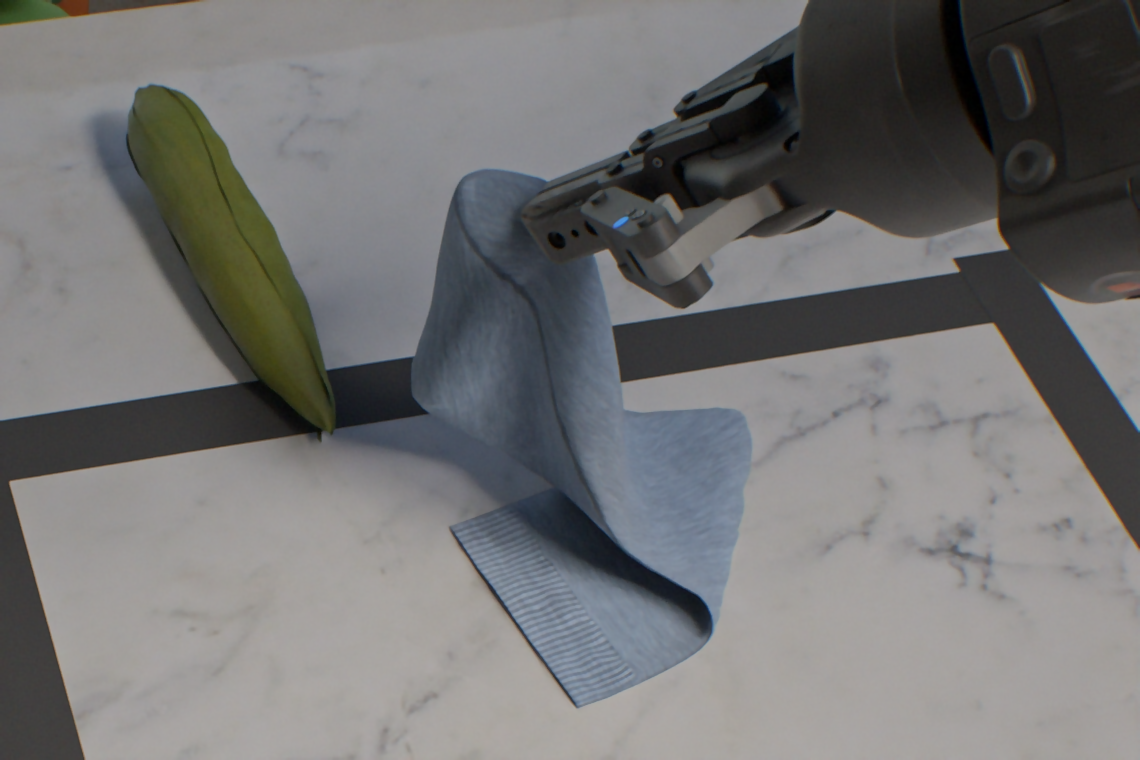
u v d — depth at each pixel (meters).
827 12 0.511
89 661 0.689
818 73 0.510
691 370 0.783
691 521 0.725
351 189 0.830
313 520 0.730
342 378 0.769
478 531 0.728
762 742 0.686
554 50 0.888
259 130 0.847
